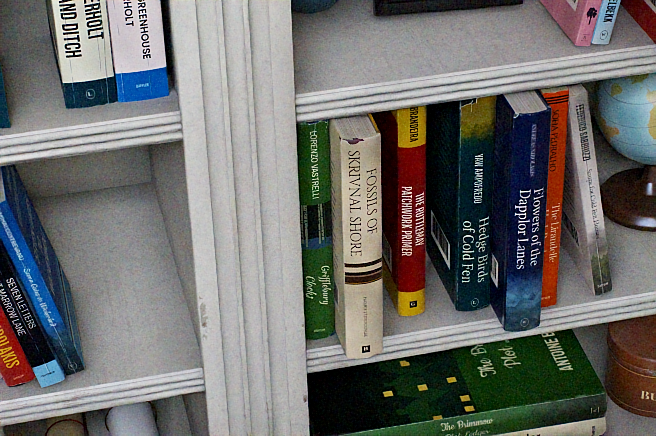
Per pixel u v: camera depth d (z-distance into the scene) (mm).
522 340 1678
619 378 1722
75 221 1669
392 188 1469
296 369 1482
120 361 1480
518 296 1477
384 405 1600
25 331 1415
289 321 1451
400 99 1366
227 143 1339
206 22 1282
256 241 1399
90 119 1317
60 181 1703
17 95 1353
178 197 1469
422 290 1512
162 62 1328
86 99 1329
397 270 1500
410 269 1494
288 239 1404
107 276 1589
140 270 1595
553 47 1396
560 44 1400
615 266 1579
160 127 1325
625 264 1582
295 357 1475
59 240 1642
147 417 1680
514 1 1452
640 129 1555
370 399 1608
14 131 1305
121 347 1497
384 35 1423
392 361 1656
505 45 1401
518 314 1488
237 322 1441
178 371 1466
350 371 1644
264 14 1289
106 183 1717
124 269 1597
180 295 1560
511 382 1623
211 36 1289
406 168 1435
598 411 1612
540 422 1604
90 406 1459
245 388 1480
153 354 1487
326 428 1575
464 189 1453
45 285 1409
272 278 1428
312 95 1344
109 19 1298
